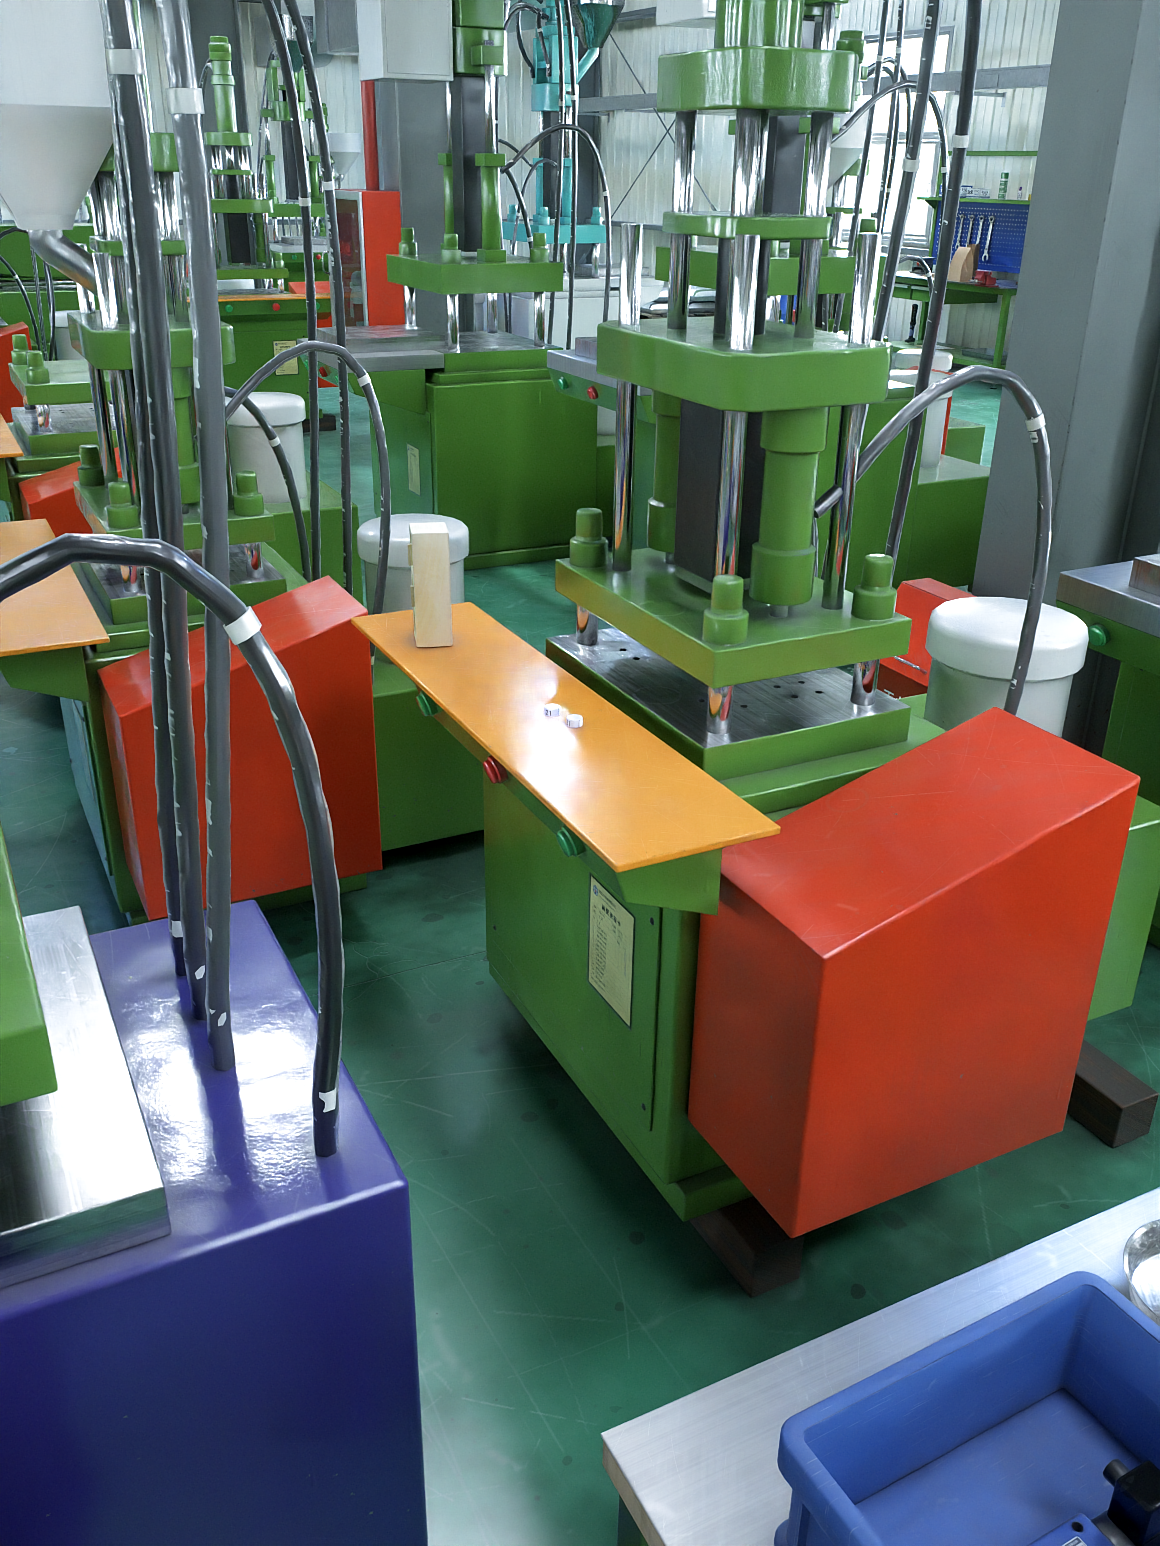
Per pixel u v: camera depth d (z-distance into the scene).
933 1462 0.959
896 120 6.306
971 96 2.117
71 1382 1.166
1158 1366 0.931
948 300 11.512
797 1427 0.859
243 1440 1.290
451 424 5.682
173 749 1.344
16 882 3.341
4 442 3.953
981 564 3.765
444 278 5.530
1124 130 3.254
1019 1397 0.993
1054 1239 1.175
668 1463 0.966
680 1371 2.018
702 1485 0.950
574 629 5.228
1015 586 3.661
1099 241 3.203
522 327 9.366
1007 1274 1.137
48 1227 1.126
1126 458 3.708
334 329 5.878
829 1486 0.821
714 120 15.470
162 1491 1.267
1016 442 3.561
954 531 5.092
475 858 3.495
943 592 3.701
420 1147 2.467
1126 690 3.061
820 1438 0.871
